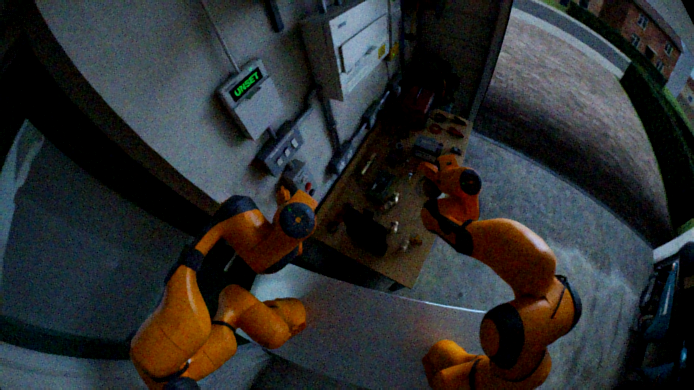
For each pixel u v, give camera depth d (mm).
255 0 334
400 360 691
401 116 1233
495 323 237
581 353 789
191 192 536
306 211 408
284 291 903
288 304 766
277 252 395
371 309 817
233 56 373
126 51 187
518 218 1627
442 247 1663
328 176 1020
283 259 412
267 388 1279
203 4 242
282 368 1368
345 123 947
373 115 1075
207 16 265
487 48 1143
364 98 1006
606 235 1222
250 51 402
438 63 1301
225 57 359
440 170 654
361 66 650
